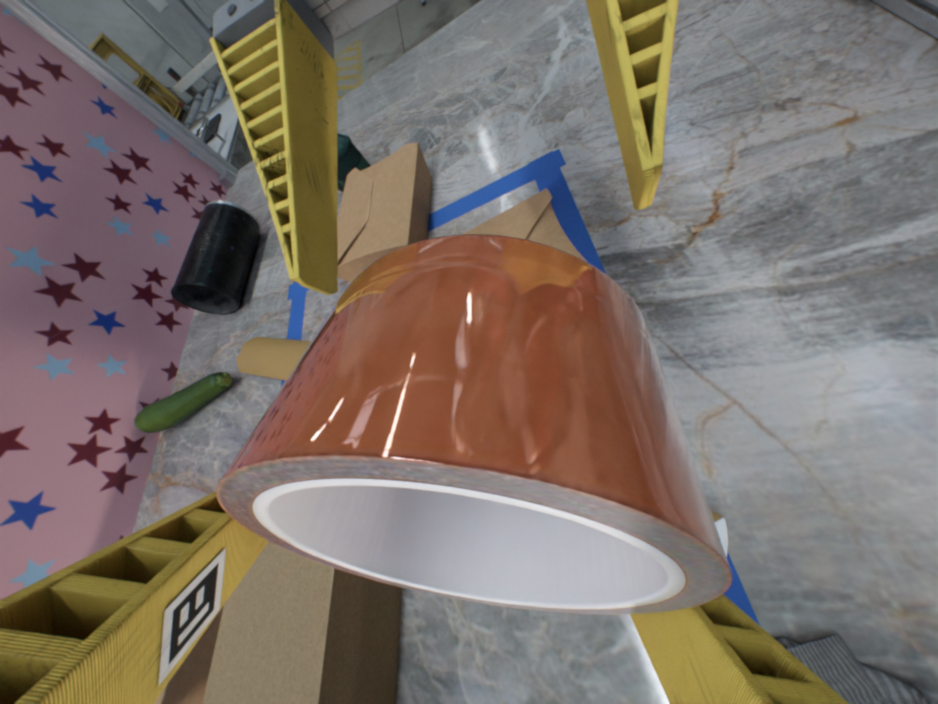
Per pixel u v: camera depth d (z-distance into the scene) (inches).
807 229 11.65
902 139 11.45
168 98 70.65
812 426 9.74
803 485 9.37
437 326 2.00
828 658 7.91
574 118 18.35
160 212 29.15
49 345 20.58
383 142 26.08
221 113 60.09
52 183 23.15
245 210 26.84
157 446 23.71
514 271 2.40
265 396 20.72
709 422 10.80
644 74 3.09
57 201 23.09
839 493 9.02
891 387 9.35
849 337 10.12
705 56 16.19
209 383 21.45
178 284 22.74
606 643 9.88
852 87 12.77
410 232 17.40
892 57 12.56
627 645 9.68
